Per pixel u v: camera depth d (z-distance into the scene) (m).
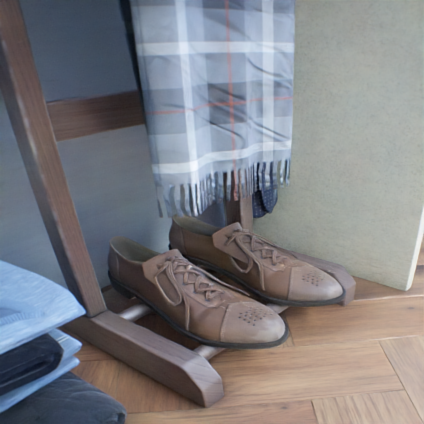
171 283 0.568
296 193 0.777
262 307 0.562
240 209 0.736
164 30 0.345
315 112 0.663
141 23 0.338
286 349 0.632
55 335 0.455
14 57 0.376
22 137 0.433
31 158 0.445
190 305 0.556
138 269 0.601
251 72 0.448
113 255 0.630
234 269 0.665
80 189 0.669
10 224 0.606
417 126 0.586
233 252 0.647
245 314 0.542
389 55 0.549
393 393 0.551
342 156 0.682
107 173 0.693
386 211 0.694
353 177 0.693
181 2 0.338
